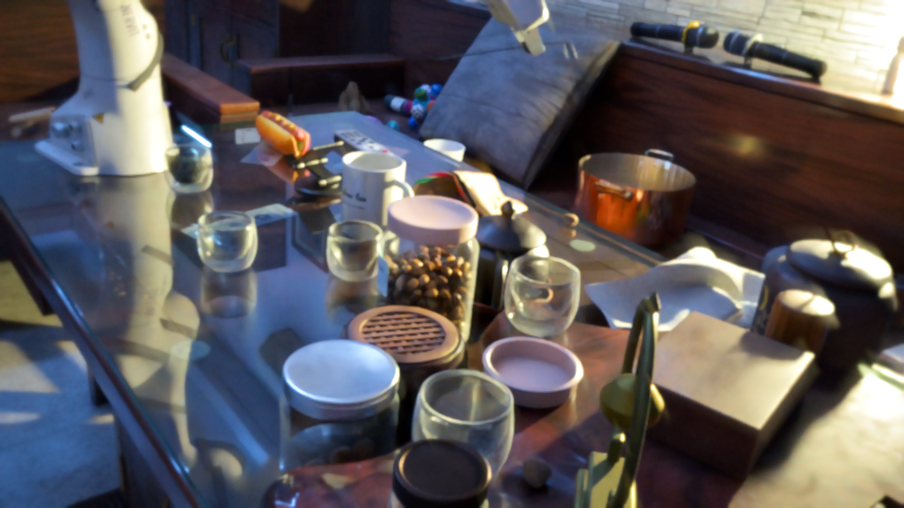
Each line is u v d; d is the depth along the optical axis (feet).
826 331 2.275
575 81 5.920
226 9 9.693
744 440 1.787
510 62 6.161
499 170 6.055
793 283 2.564
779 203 5.276
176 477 2.059
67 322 2.806
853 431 2.053
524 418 1.969
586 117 6.471
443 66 7.823
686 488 1.783
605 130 6.338
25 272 3.643
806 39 5.664
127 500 4.018
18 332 5.877
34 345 5.739
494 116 6.039
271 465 2.122
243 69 7.413
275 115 4.573
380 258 2.581
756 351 2.085
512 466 1.796
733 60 5.657
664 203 4.992
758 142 5.312
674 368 1.966
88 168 3.855
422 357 2.190
